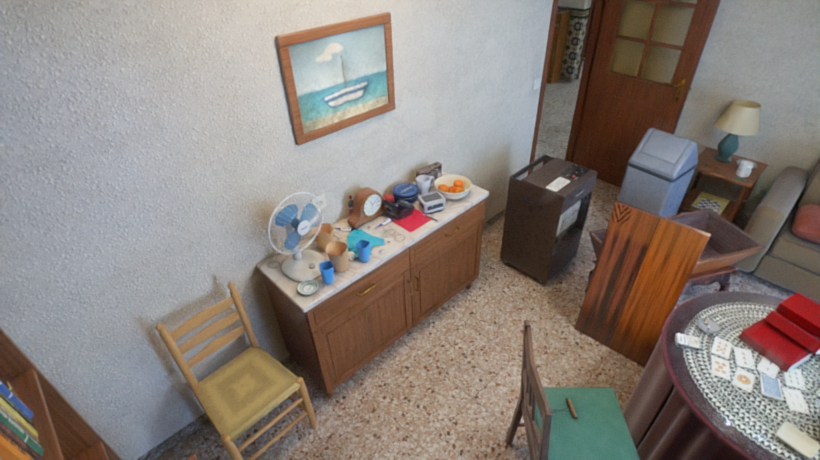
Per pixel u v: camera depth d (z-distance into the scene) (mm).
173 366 2096
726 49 3231
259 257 2183
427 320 2928
